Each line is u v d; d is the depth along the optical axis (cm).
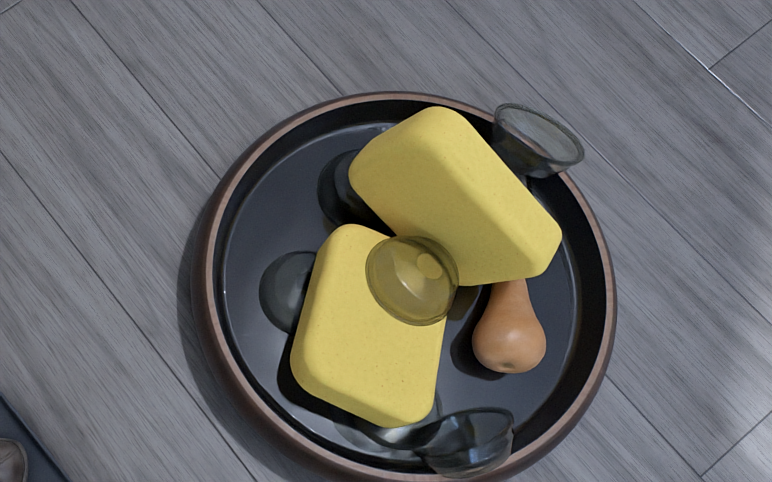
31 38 91.4
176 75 90.2
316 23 92.2
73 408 79.5
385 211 73.6
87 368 80.6
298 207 80.2
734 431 79.5
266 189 80.8
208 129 88.4
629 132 88.6
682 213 85.9
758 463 78.6
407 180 67.7
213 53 91.1
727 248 84.9
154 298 82.8
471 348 76.3
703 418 79.8
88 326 81.9
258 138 80.2
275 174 81.2
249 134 88.2
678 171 87.3
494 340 70.6
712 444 79.1
